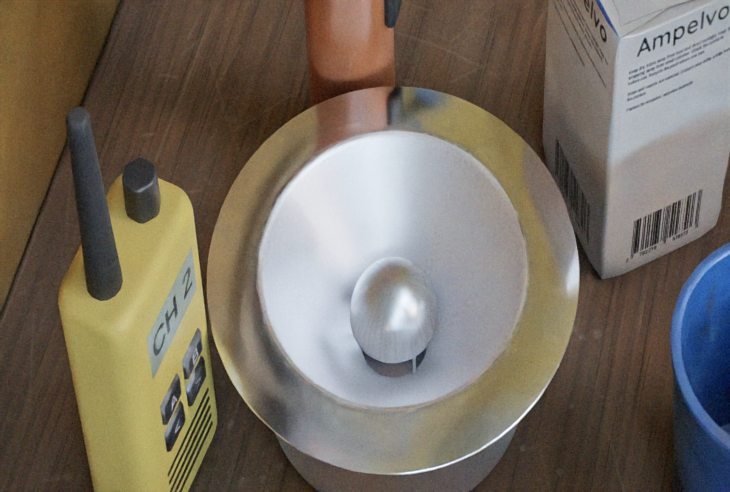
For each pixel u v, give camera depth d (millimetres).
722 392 821
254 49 948
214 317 803
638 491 825
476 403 777
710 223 882
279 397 782
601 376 852
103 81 942
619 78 796
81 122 684
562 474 830
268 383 785
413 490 808
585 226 872
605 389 849
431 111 848
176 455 803
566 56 839
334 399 780
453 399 778
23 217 892
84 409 773
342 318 837
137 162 748
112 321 732
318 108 853
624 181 836
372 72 865
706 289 776
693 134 836
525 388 780
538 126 919
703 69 813
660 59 798
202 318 795
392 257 827
